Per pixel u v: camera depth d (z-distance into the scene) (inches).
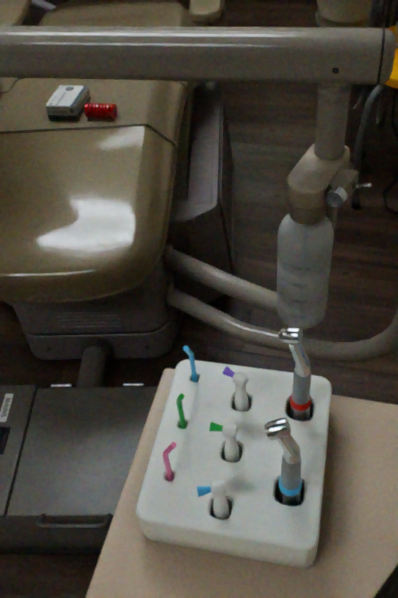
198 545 17.35
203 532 16.61
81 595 49.57
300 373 17.21
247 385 19.47
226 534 16.46
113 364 64.51
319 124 38.05
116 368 64.14
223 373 18.41
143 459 19.62
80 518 47.07
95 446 50.41
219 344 65.16
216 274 56.37
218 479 17.47
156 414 20.68
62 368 64.68
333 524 17.80
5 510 47.50
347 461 19.04
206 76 36.57
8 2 73.17
